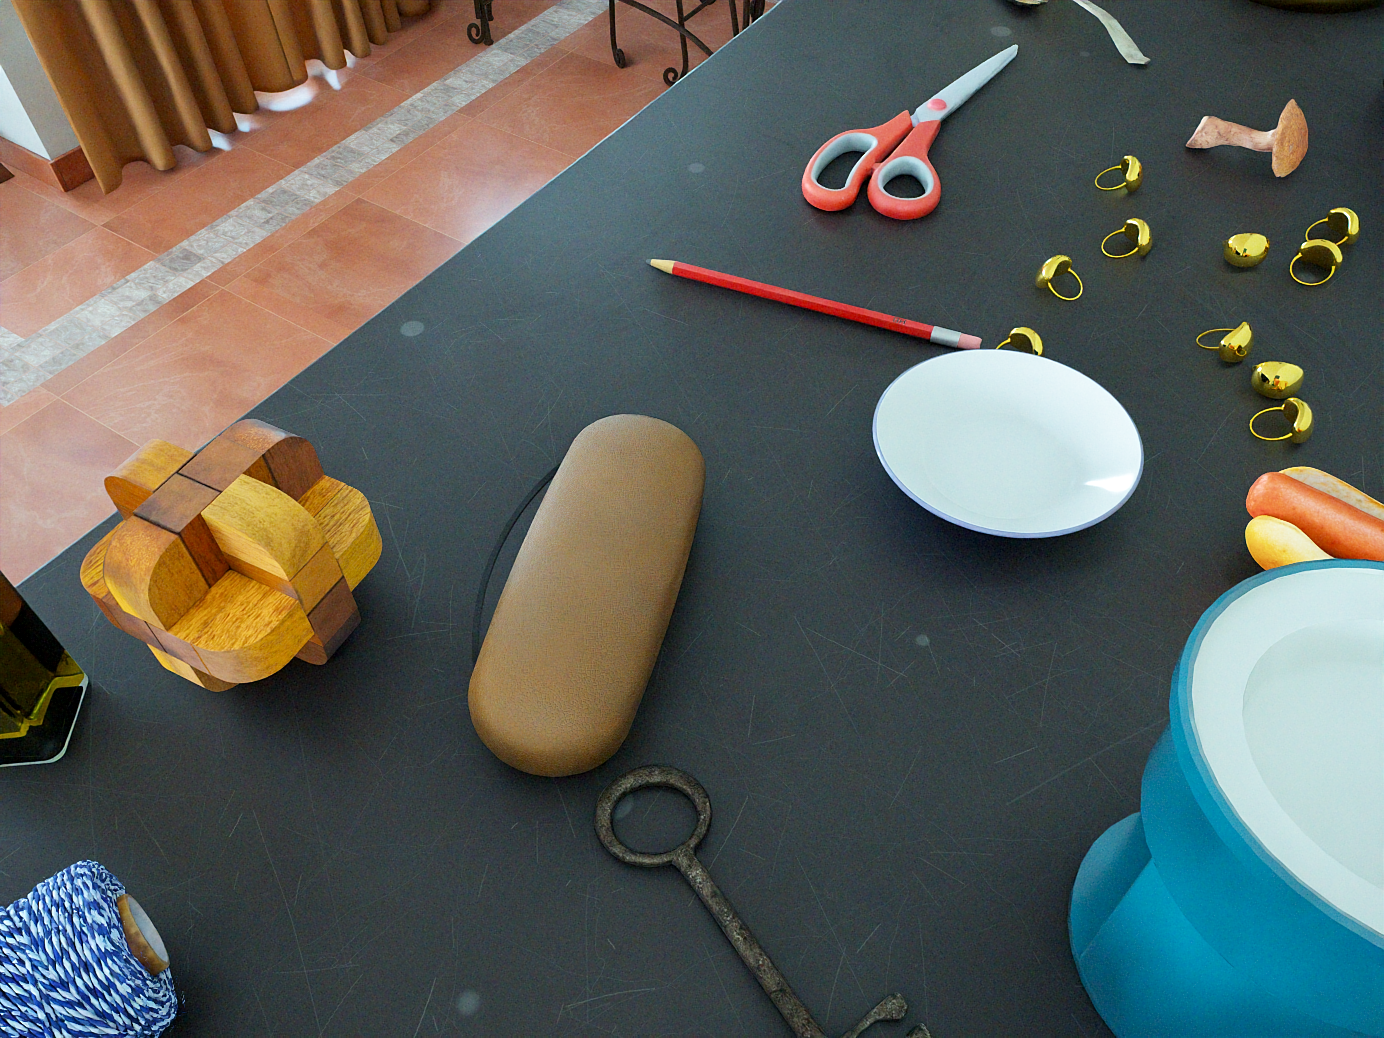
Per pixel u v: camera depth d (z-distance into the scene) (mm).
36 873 371
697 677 415
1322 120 651
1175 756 269
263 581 382
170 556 361
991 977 344
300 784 390
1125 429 463
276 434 391
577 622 385
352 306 2310
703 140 653
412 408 511
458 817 381
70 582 449
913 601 436
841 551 453
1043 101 673
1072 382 483
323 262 2407
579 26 3073
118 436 2074
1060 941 351
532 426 502
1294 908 229
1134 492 471
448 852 373
